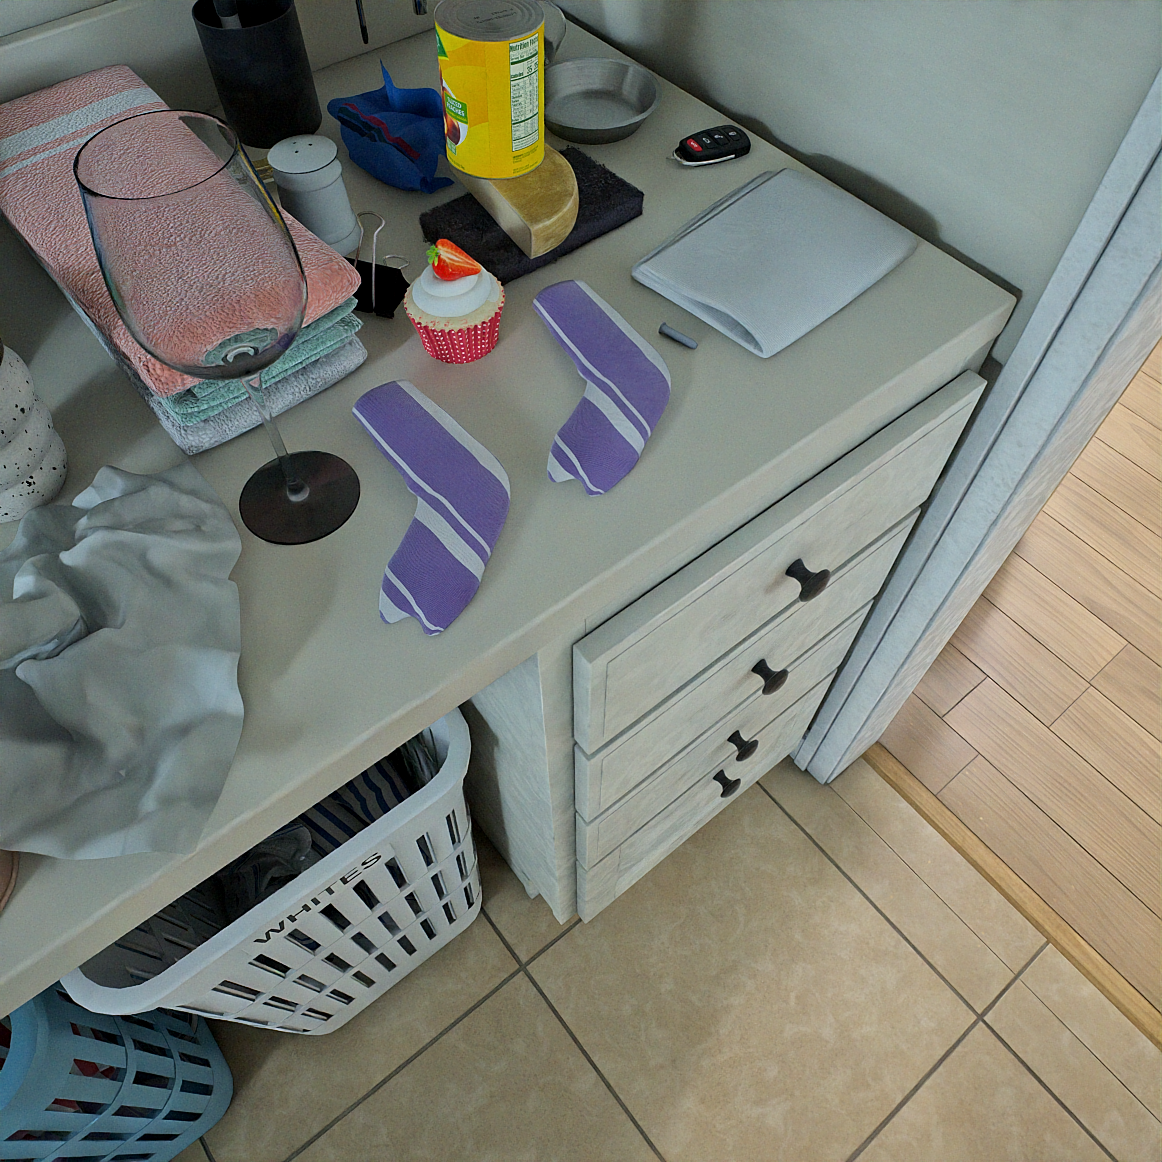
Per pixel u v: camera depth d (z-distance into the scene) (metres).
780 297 0.626
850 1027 1.214
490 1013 1.221
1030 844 1.354
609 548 0.535
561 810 0.811
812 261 0.645
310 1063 1.185
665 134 0.783
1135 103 0.546
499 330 0.641
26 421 0.499
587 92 0.817
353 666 0.490
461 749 0.798
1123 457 1.788
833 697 1.213
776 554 0.643
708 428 0.589
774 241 0.660
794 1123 1.151
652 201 0.728
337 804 1.166
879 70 0.675
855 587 0.871
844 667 1.150
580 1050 1.197
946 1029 1.212
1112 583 1.619
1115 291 0.612
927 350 0.633
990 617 1.578
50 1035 0.713
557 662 0.572
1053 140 0.599
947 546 0.885
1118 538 1.676
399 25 0.861
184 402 0.535
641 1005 1.228
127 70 0.685
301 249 0.553
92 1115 0.810
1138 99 0.544
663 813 1.018
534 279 0.672
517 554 0.533
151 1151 1.024
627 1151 1.133
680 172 0.751
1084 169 0.593
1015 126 0.615
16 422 0.487
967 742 1.448
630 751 0.746
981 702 1.486
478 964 1.256
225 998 0.819
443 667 0.490
